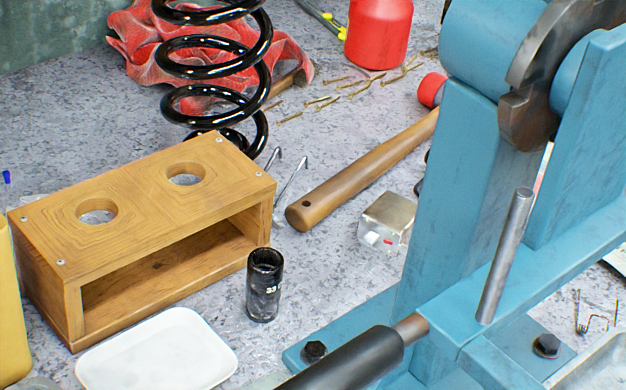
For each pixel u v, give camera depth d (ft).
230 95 2.942
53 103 3.060
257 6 2.451
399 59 3.464
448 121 1.799
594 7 1.546
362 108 3.239
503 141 1.727
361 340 1.449
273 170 2.899
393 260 2.624
